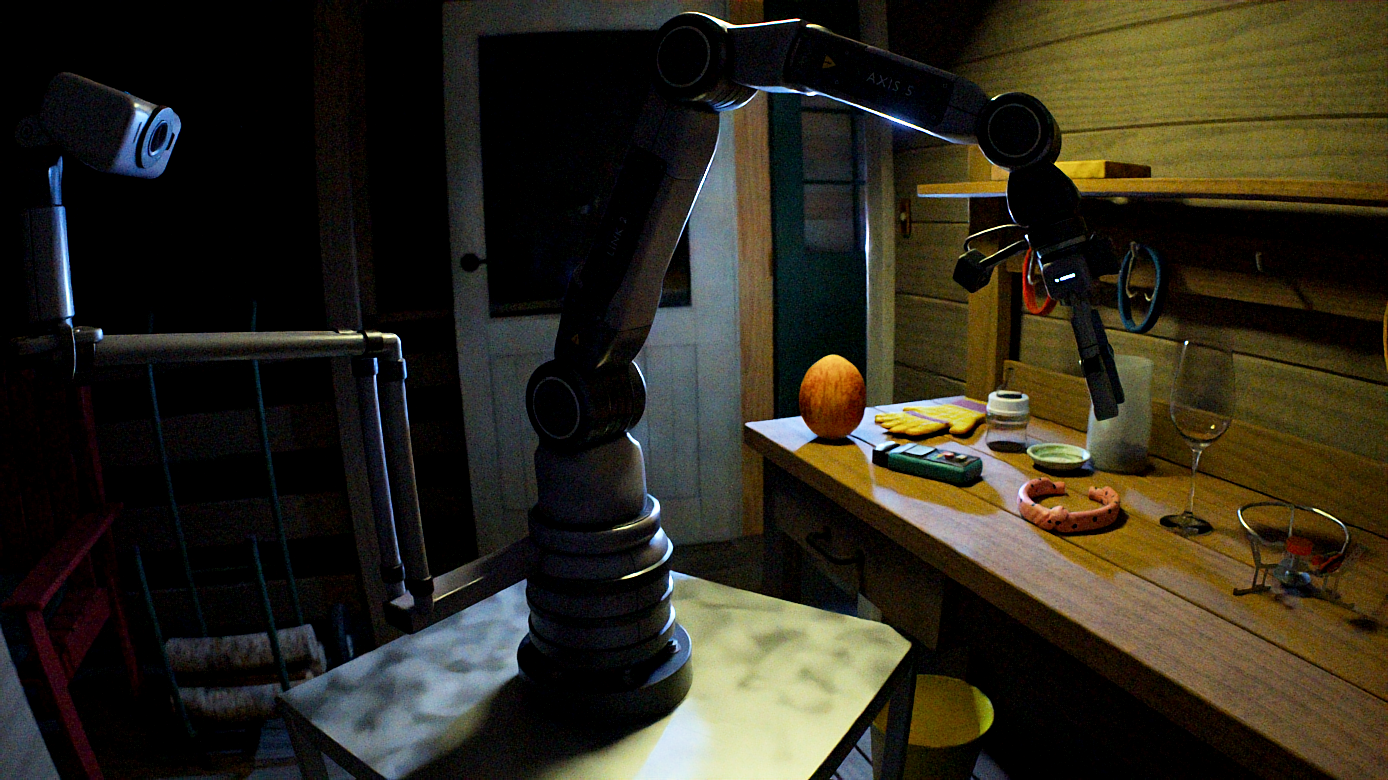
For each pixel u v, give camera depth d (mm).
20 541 1573
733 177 2726
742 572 2719
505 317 2690
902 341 1829
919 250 1720
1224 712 470
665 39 633
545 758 738
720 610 1049
